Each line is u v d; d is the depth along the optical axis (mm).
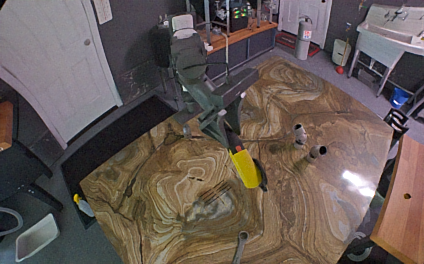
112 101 2151
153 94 2349
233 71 2578
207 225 631
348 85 2422
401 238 450
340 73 2592
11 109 1069
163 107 2185
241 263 547
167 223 636
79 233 1295
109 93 2061
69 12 1178
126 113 2161
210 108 440
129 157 805
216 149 819
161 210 665
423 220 478
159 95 2330
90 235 1301
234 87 373
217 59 2204
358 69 2742
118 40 1761
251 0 2215
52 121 1597
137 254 560
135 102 2278
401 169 608
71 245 1210
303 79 1104
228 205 673
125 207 668
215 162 781
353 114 924
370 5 1964
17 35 1038
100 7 1340
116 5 1460
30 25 1054
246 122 903
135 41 1926
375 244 529
